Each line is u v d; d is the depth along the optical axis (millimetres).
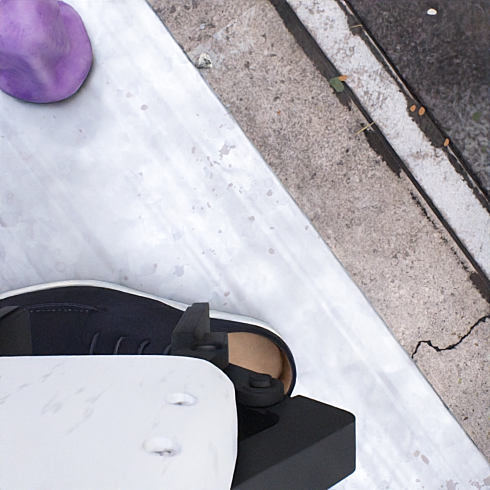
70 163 551
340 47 1361
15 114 548
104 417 97
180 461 87
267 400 144
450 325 1383
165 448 91
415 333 1377
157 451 93
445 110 1379
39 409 99
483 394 1389
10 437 88
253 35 1345
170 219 558
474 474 581
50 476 79
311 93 1357
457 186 1383
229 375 157
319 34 1357
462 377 1385
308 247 568
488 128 1387
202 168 560
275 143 1351
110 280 554
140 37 556
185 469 86
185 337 170
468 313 1386
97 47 553
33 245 549
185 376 120
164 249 558
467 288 1385
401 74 1371
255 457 117
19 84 517
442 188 1380
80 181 552
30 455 83
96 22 553
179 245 559
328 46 1359
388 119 1370
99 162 553
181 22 1334
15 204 548
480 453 582
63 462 82
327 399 570
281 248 566
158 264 558
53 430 91
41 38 454
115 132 554
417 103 1377
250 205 564
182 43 1334
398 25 1370
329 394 570
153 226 557
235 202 563
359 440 573
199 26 1337
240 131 563
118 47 554
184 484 83
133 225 556
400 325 1374
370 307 573
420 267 1377
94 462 83
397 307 1373
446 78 1379
